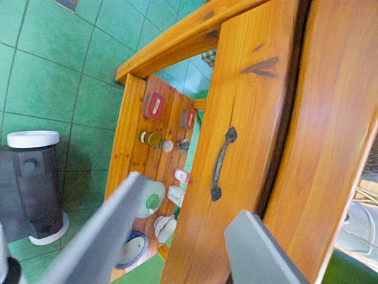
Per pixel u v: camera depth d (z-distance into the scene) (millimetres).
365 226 296
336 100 92
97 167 805
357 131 82
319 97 101
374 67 80
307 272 91
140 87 672
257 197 157
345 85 88
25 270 585
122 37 737
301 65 115
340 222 84
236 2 212
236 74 198
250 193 165
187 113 902
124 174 714
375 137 119
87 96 683
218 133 213
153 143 656
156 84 742
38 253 625
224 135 205
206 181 219
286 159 117
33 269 613
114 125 830
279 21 152
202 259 201
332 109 93
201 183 226
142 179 55
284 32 148
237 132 189
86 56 633
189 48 356
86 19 584
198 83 1400
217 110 219
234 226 53
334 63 94
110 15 656
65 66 580
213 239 193
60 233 548
